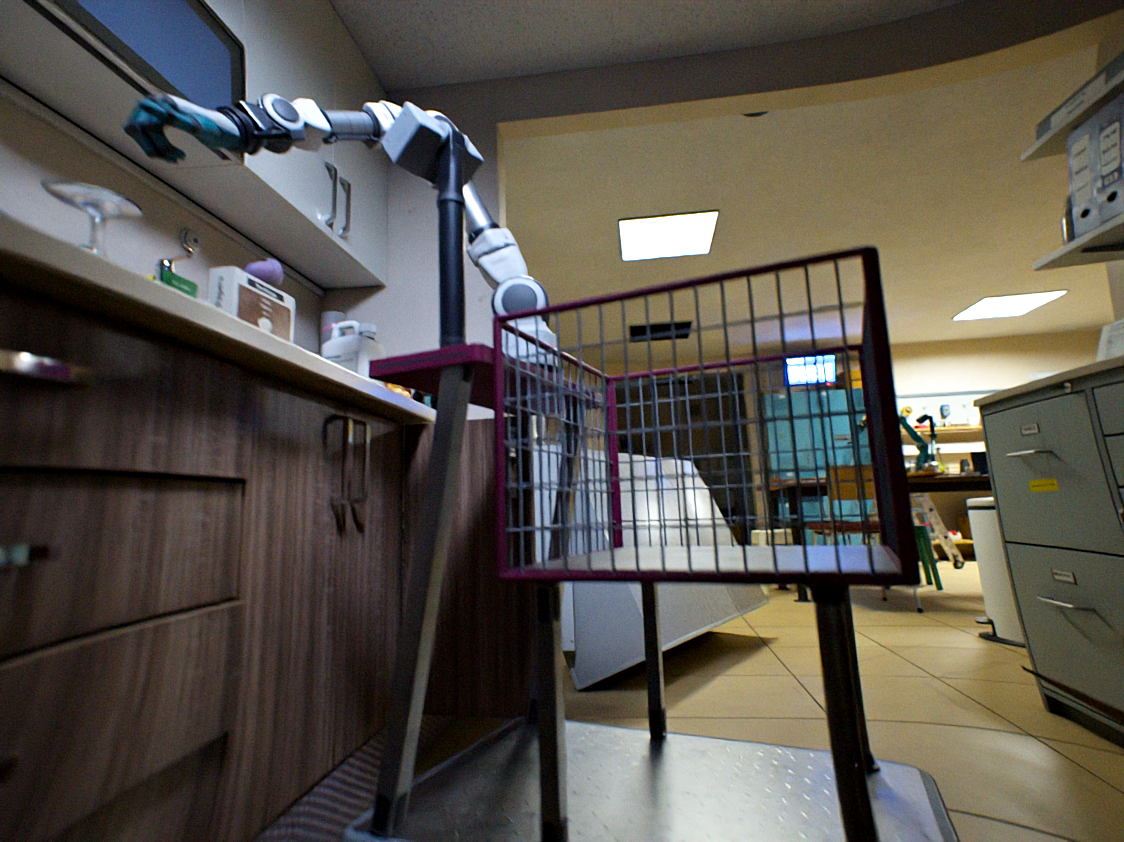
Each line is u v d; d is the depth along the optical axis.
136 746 0.736
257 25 1.699
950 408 6.761
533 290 1.281
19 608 0.639
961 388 6.817
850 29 2.356
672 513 2.624
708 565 0.826
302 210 1.837
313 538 1.130
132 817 0.765
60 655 0.654
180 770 0.817
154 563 0.774
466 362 0.942
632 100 2.426
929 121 2.935
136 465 0.742
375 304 2.419
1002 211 3.888
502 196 2.502
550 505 1.057
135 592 0.747
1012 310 5.871
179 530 0.814
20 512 0.637
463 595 1.471
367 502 1.352
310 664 1.099
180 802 0.822
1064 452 1.660
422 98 2.543
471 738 1.682
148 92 1.373
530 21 2.236
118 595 0.727
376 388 1.275
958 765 1.468
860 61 2.336
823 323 6.075
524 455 1.485
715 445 9.416
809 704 1.865
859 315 5.863
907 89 2.400
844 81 2.332
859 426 4.471
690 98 2.397
